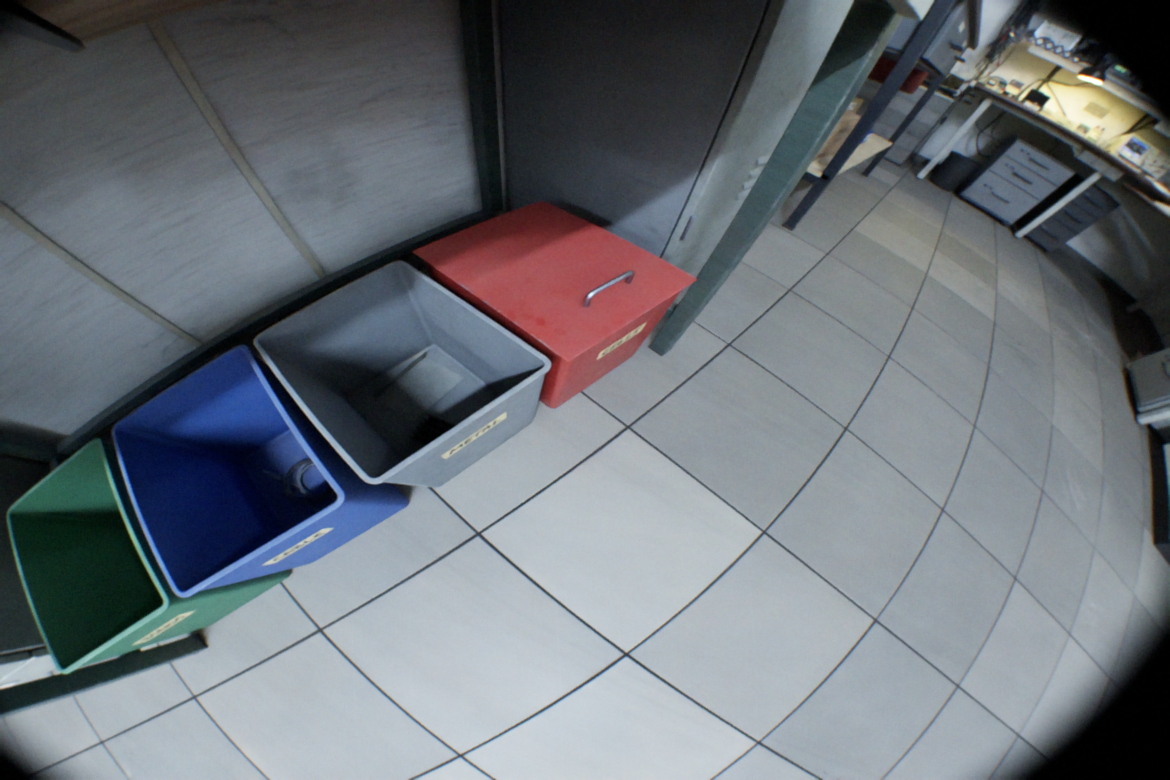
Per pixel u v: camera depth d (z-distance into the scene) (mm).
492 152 599
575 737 352
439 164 618
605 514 555
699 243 642
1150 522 396
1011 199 1149
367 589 482
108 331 430
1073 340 808
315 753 312
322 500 543
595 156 530
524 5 337
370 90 409
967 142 1342
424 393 664
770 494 566
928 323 799
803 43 250
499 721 369
